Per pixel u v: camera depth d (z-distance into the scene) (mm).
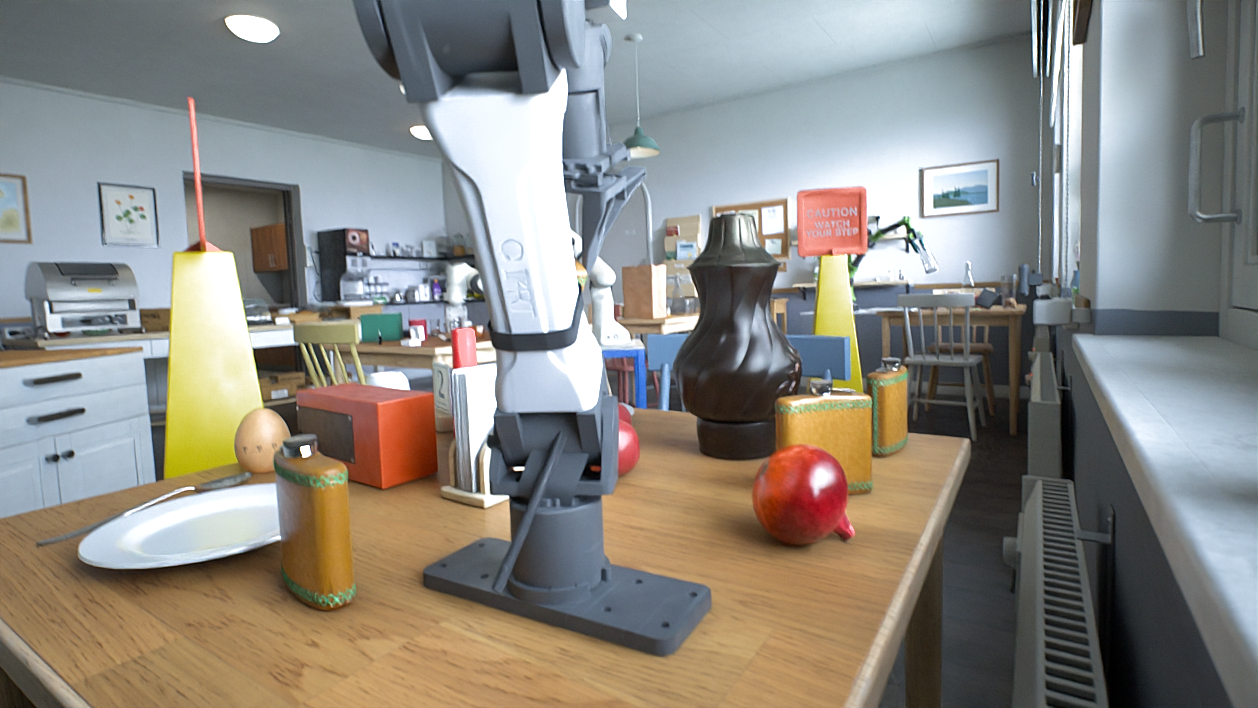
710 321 731
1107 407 519
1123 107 993
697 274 736
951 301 3525
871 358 5305
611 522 549
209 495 613
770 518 471
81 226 5055
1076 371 1528
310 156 6637
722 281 702
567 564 391
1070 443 1753
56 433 2142
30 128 4796
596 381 397
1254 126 833
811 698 308
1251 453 352
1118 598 710
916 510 551
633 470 703
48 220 4886
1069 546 751
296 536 419
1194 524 257
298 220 6601
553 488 397
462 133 292
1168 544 274
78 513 625
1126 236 1003
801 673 328
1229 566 220
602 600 391
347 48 4361
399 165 7560
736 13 4027
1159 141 972
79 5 3601
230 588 449
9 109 4697
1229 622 190
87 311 3557
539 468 402
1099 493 937
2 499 1967
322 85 5096
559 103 301
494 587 365
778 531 470
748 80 5362
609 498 612
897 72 5024
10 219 4698
